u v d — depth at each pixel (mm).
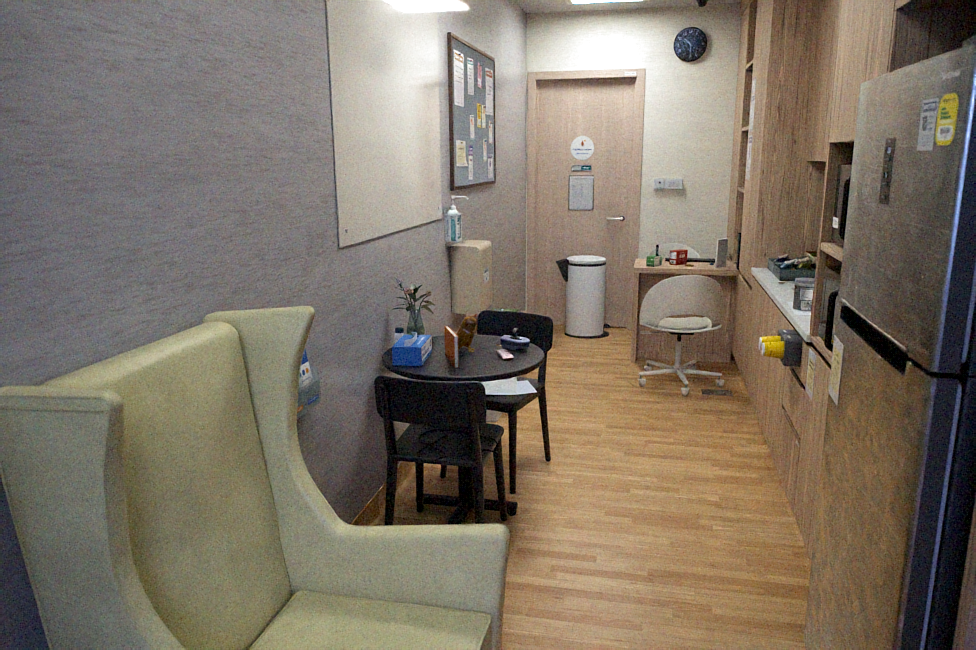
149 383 1524
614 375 5364
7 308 1353
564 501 3415
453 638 1759
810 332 2872
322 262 2633
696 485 3570
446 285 4231
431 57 3751
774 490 3510
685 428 4315
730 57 6057
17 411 1269
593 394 4941
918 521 1460
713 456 3911
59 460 1270
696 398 4844
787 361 3040
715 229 6388
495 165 5271
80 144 1508
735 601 2641
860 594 1754
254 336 1901
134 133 1661
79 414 1229
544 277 6892
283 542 1976
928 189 1434
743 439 4141
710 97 6159
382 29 3081
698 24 6054
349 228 2836
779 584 2743
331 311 2725
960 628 1423
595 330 6456
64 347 1489
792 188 4430
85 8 1505
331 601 1919
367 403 3114
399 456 2819
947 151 1354
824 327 2695
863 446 1778
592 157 6552
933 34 1980
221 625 1653
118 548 1326
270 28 2217
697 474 3693
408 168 3477
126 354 1548
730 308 5586
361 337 3019
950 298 1357
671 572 2828
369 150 2999
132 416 1458
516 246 6329
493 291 5490
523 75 6309
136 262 1686
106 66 1569
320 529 1953
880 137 1751
